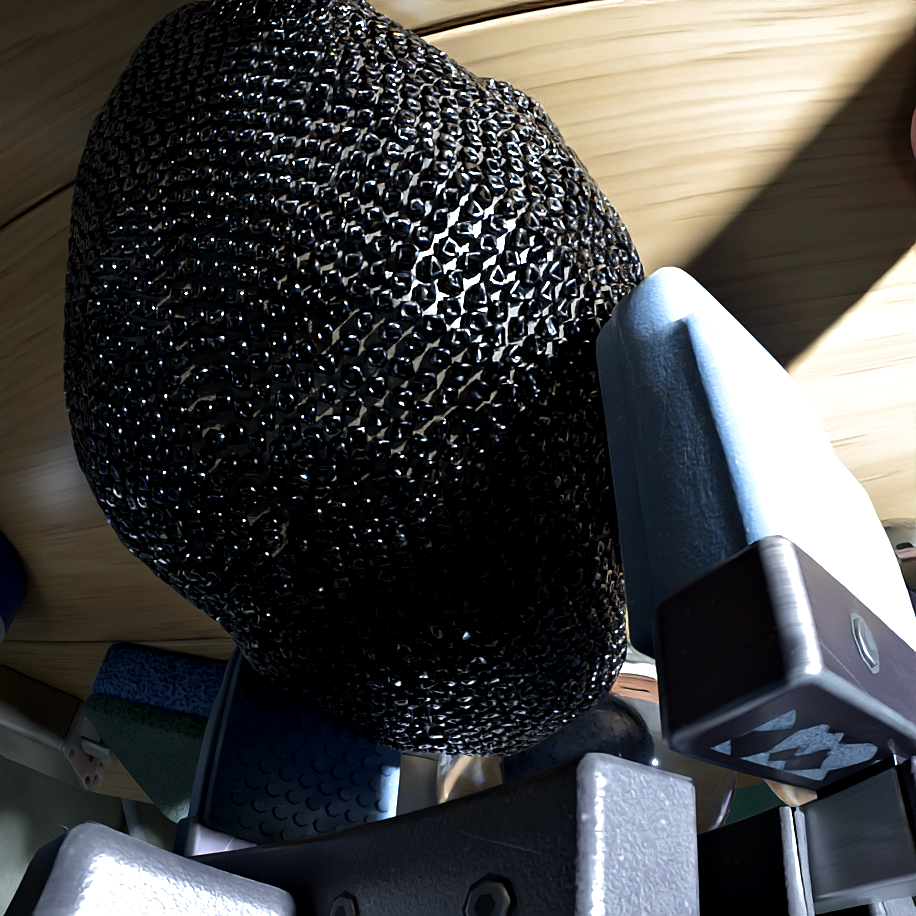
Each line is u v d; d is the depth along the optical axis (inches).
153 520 3.29
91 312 3.16
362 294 2.74
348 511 3.12
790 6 3.70
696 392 2.18
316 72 2.95
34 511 7.01
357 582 3.46
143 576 7.44
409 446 2.94
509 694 3.89
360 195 2.82
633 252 3.56
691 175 4.60
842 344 5.26
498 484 3.16
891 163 4.28
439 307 2.84
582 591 3.65
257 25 2.96
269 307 2.77
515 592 3.42
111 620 8.05
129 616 7.94
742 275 5.01
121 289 3.10
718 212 4.74
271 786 4.33
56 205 4.84
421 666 3.66
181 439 3.07
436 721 4.15
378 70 3.00
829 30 3.76
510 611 3.50
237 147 2.90
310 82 2.95
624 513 2.23
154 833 66.65
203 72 2.93
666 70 4.15
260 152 2.82
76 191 3.43
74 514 6.95
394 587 3.43
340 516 3.11
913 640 2.25
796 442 2.36
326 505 3.13
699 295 2.98
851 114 4.11
